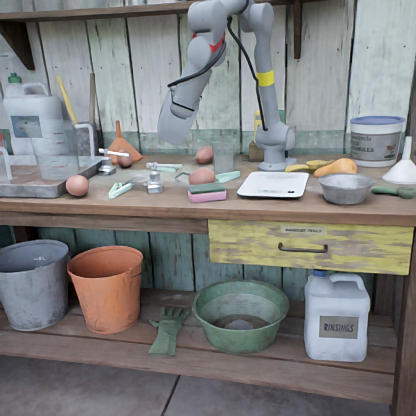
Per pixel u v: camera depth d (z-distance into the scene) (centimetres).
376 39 146.0
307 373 141.3
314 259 113.6
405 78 147.8
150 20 160.6
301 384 137.0
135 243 194.8
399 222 102.6
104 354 155.3
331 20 147.1
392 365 143.4
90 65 171.8
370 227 107.4
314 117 158.4
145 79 168.3
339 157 154.7
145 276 199.6
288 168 135.5
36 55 175.6
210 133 169.4
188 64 108.1
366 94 152.0
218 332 147.1
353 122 139.2
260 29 120.0
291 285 183.5
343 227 108.9
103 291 157.9
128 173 149.8
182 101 112.1
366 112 153.9
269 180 126.8
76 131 169.6
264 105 134.7
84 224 128.3
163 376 177.2
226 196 121.0
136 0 146.9
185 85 109.9
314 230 110.9
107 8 144.6
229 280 172.9
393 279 162.8
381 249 108.6
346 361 145.8
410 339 115.2
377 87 150.6
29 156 164.4
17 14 152.6
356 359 144.0
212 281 192.0
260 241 115.5
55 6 154.5
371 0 142.8
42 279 164.3
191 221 119.6
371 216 103.6
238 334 144.4
